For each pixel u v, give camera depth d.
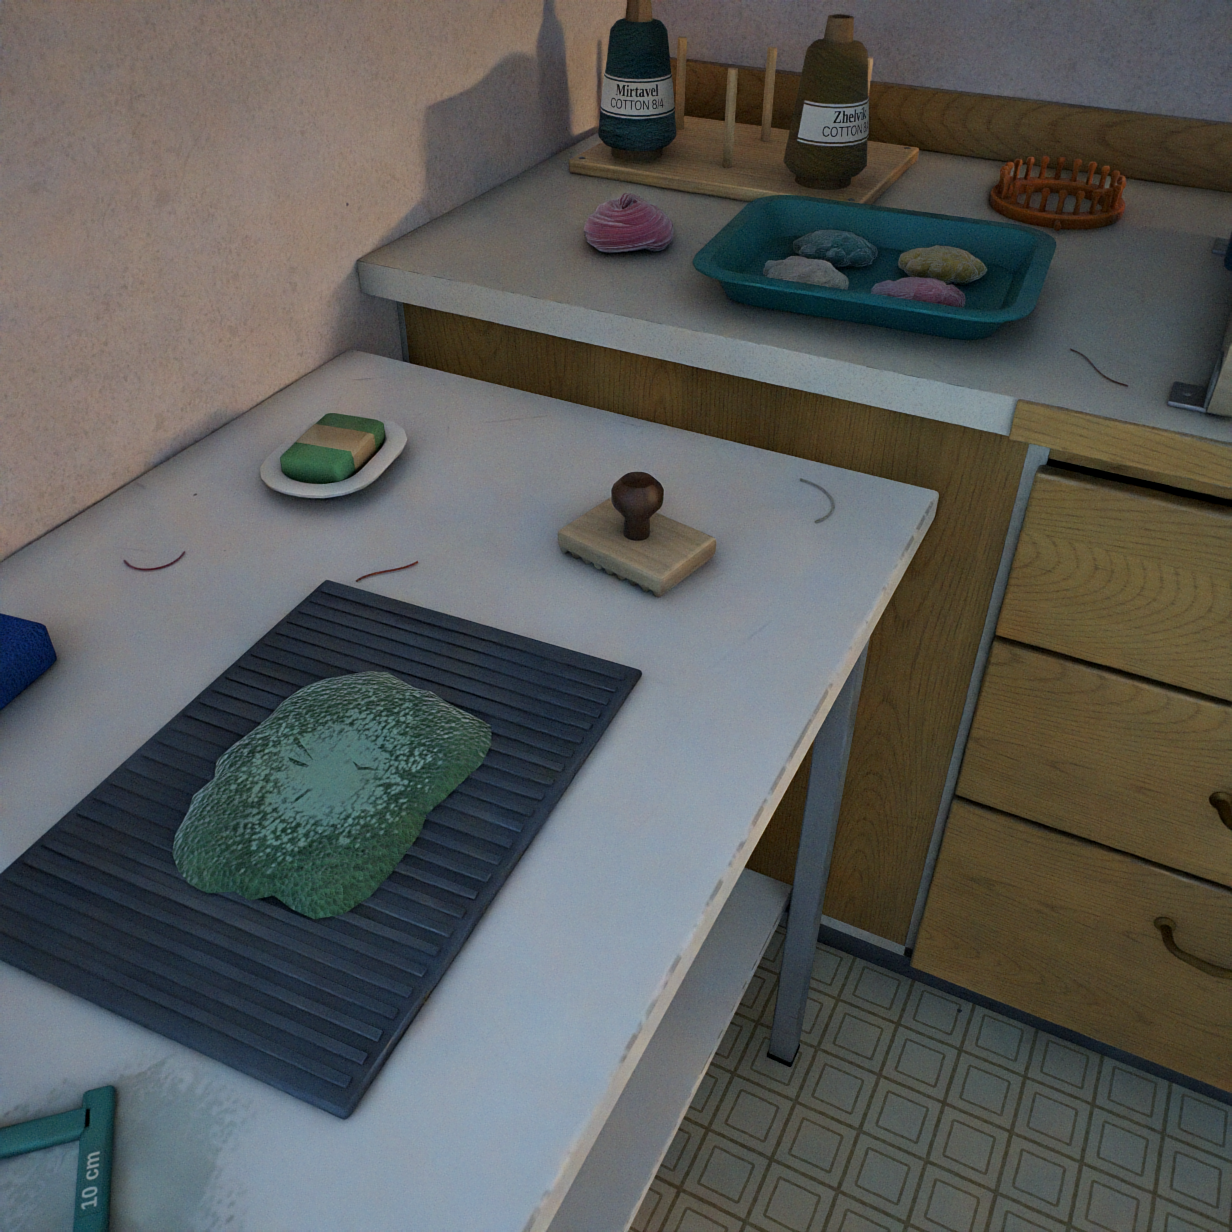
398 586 0.849
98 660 0.781
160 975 0.578
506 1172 0.506
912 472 1.055
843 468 0.987
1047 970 1.287
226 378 1.036
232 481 0.966
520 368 1.195
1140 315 1.044
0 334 0.824
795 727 0.731
